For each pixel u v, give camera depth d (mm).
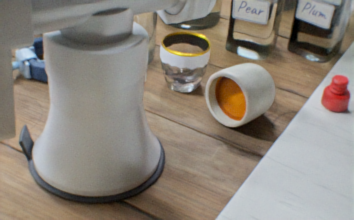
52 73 469
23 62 650
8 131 463
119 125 491
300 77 704
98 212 495
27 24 408
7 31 403
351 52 753
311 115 627
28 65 643
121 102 479
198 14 476
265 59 735
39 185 517
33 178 524
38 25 419
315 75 710
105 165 499
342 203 516
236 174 548
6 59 418
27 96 630
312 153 572
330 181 540
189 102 642
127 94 479
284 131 600
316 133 601
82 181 500
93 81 456
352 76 702
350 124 618
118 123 490
